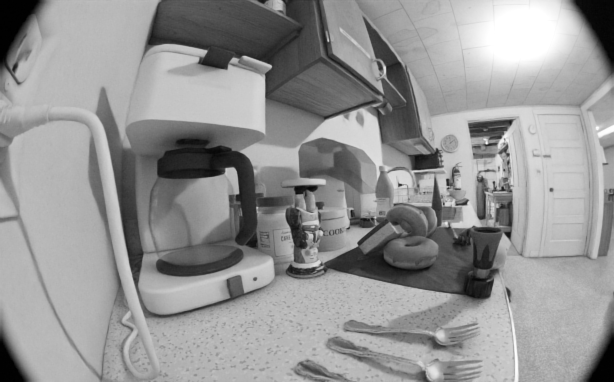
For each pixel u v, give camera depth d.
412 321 0.145
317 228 0.296
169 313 0.151
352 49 0.483
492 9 0.336
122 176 0.330
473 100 1.613
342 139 0.975
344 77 0.518
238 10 0.321
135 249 0.337
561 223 0.939
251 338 0.143
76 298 0.062
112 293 0.153
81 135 0.097
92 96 0.101
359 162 1.093
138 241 0.345
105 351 0.067
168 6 0.222
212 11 0.300
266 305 0.205
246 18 0.359
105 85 0.130
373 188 1.218
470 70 1.076
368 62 0.561
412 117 1.153
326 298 0.217
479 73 1.064
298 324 0.167
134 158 0.352
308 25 0.415
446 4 0.496
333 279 0.270
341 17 0.461
